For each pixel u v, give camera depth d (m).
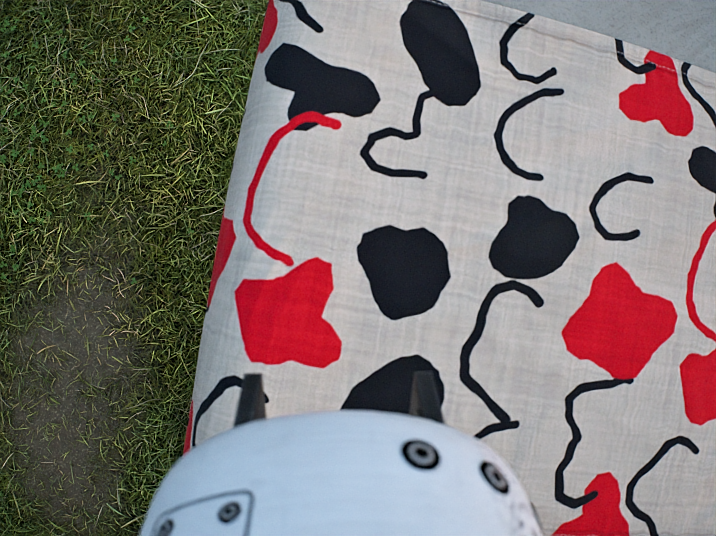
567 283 0.242
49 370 0.904
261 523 0.066
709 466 0.246
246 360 0.225
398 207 0.236
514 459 0.238
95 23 0.920
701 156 0.250
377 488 0.071
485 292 0.239
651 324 0.245
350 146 0.233
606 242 0.244
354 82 0.234
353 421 0.084
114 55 0.929
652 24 0.251
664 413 0.245
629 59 0.248
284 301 0.226
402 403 0.234
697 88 0.251
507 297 0.239
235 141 0.945
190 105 0.934
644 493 0.243
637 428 0.243
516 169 0.241
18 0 0.918
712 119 0.252
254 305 0.226
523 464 0.238
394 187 0.236
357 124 0.234
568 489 0.240
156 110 0.929
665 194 0.248
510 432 0.238
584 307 0.242
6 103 0.912
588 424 0.241
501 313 0.239
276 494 0.070
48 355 0.907
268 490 0.071
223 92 0.947
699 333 0.247
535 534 0.077
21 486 0.891
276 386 0.226
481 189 0.240
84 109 0.925
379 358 0.234
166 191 0.931
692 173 0.249
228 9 0.931
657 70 0.250
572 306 0.242
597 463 0.241
